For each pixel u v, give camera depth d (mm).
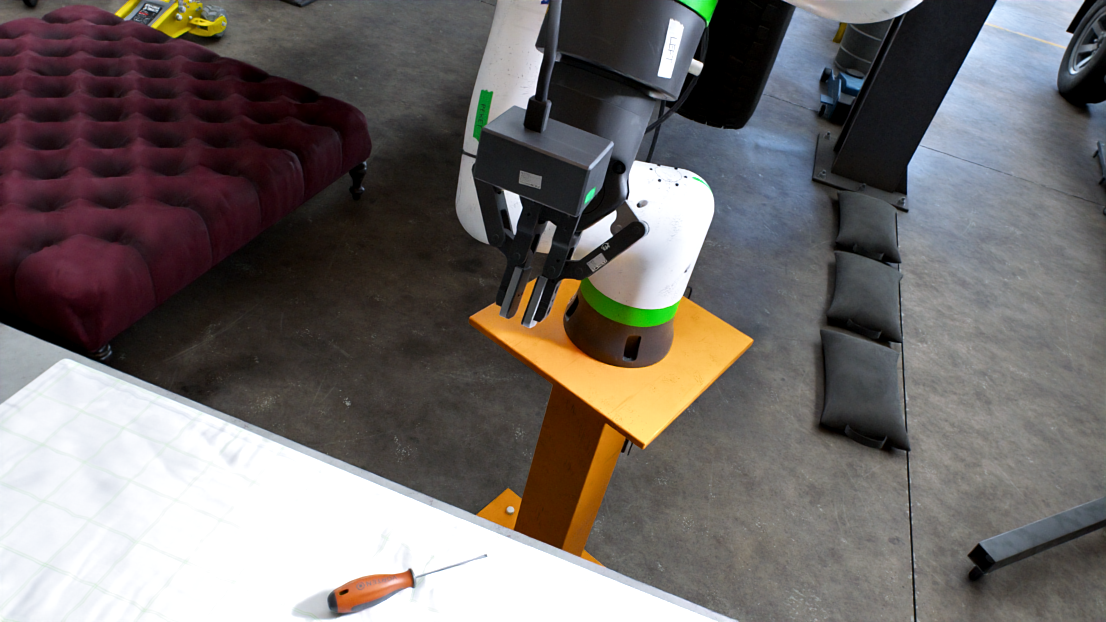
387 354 2197
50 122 2051
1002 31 6614
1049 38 6779
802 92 4487
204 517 730
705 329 1137
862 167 3634
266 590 689
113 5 3492
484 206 534
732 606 1813
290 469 789
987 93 5209
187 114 2245
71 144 2023
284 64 3405
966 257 3370
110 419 789
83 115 2118
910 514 2157
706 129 3817
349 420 1991
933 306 3007
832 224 3343
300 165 2268
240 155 2160
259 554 713
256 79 2560
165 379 1967
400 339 2254
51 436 761
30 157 1942
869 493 2180
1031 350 2916
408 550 748
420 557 745
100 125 2099
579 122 487
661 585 1815
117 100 2206
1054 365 2871
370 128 3139
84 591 656
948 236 3487
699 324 1143
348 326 2250
